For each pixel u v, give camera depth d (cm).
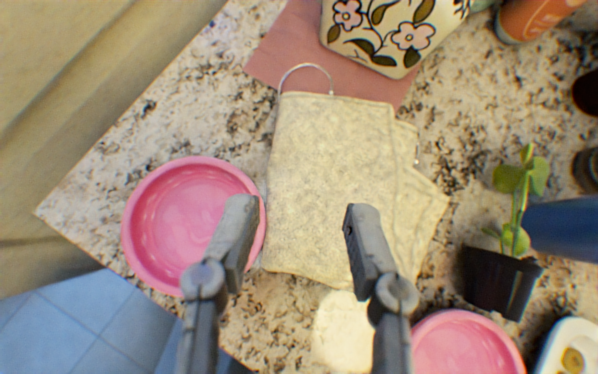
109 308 101.0
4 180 31.7
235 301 23.2
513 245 22.7
